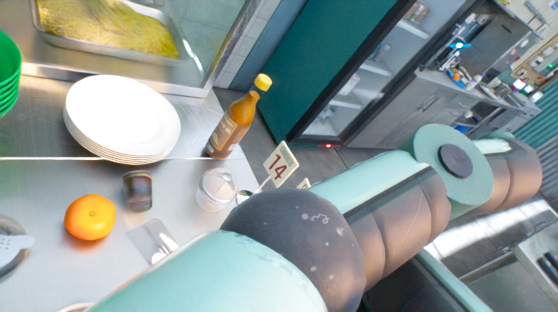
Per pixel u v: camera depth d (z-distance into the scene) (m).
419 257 0.057
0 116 0.511
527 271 1.381
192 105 0.876
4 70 0.526
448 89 2.720
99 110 0.665
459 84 2.894
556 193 5.418
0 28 0.667
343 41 2.037
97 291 0.495
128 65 0.796
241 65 2.497
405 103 2.624
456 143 0.055
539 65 4.770
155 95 0.757
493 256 3.207
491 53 3.285
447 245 2.881
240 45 2.332
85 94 0.659
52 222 0.522
